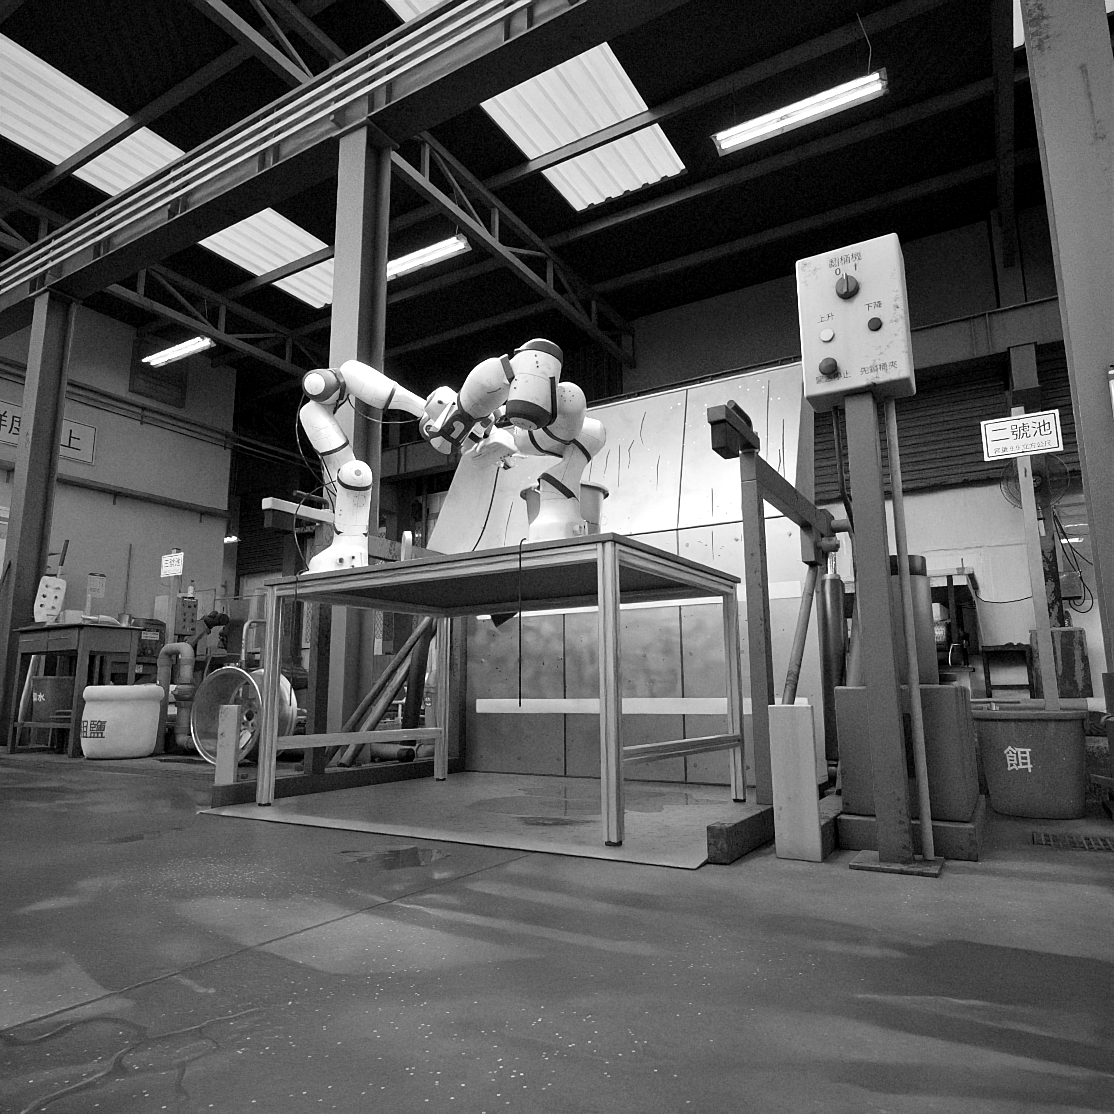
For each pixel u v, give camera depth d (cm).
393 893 134.7
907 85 616.5
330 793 266.5
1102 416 221.3
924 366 732.3
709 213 778.6
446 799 249.0
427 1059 73.0
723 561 293.4
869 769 172.6
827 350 170.2
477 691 343.8
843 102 550.1
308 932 112.7
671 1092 66.6
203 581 1059.2
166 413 1024.9
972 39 573.5
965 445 784.9
